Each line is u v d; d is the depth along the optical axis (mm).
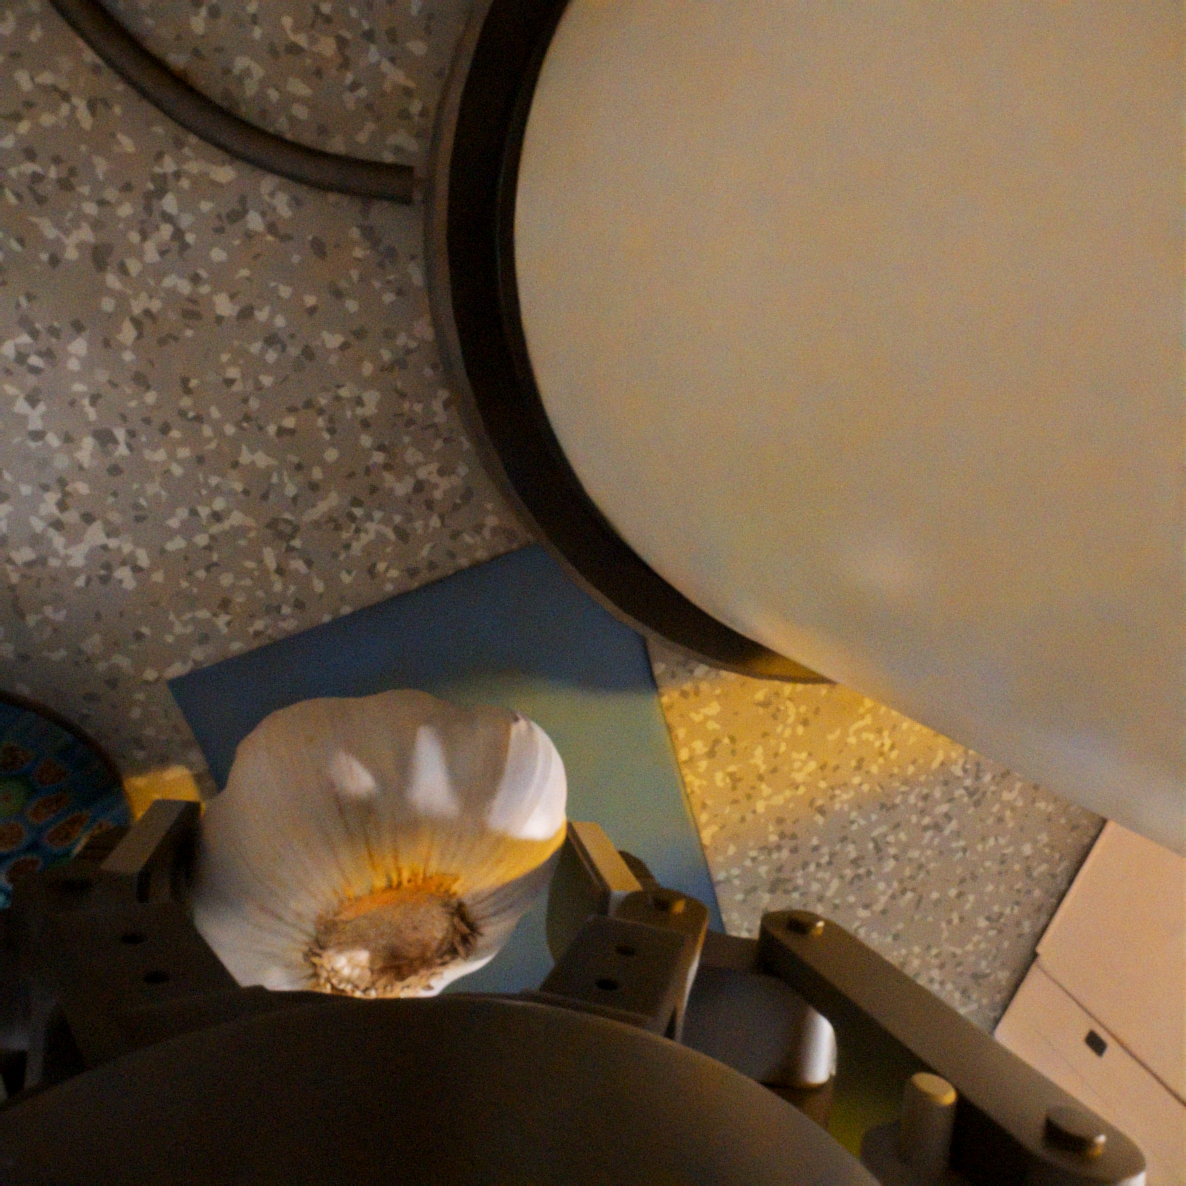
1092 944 274
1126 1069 254
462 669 217
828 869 263
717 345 105
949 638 89
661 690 235
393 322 197
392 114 187
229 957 146
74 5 164
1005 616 79
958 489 76
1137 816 87
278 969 145
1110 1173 86
